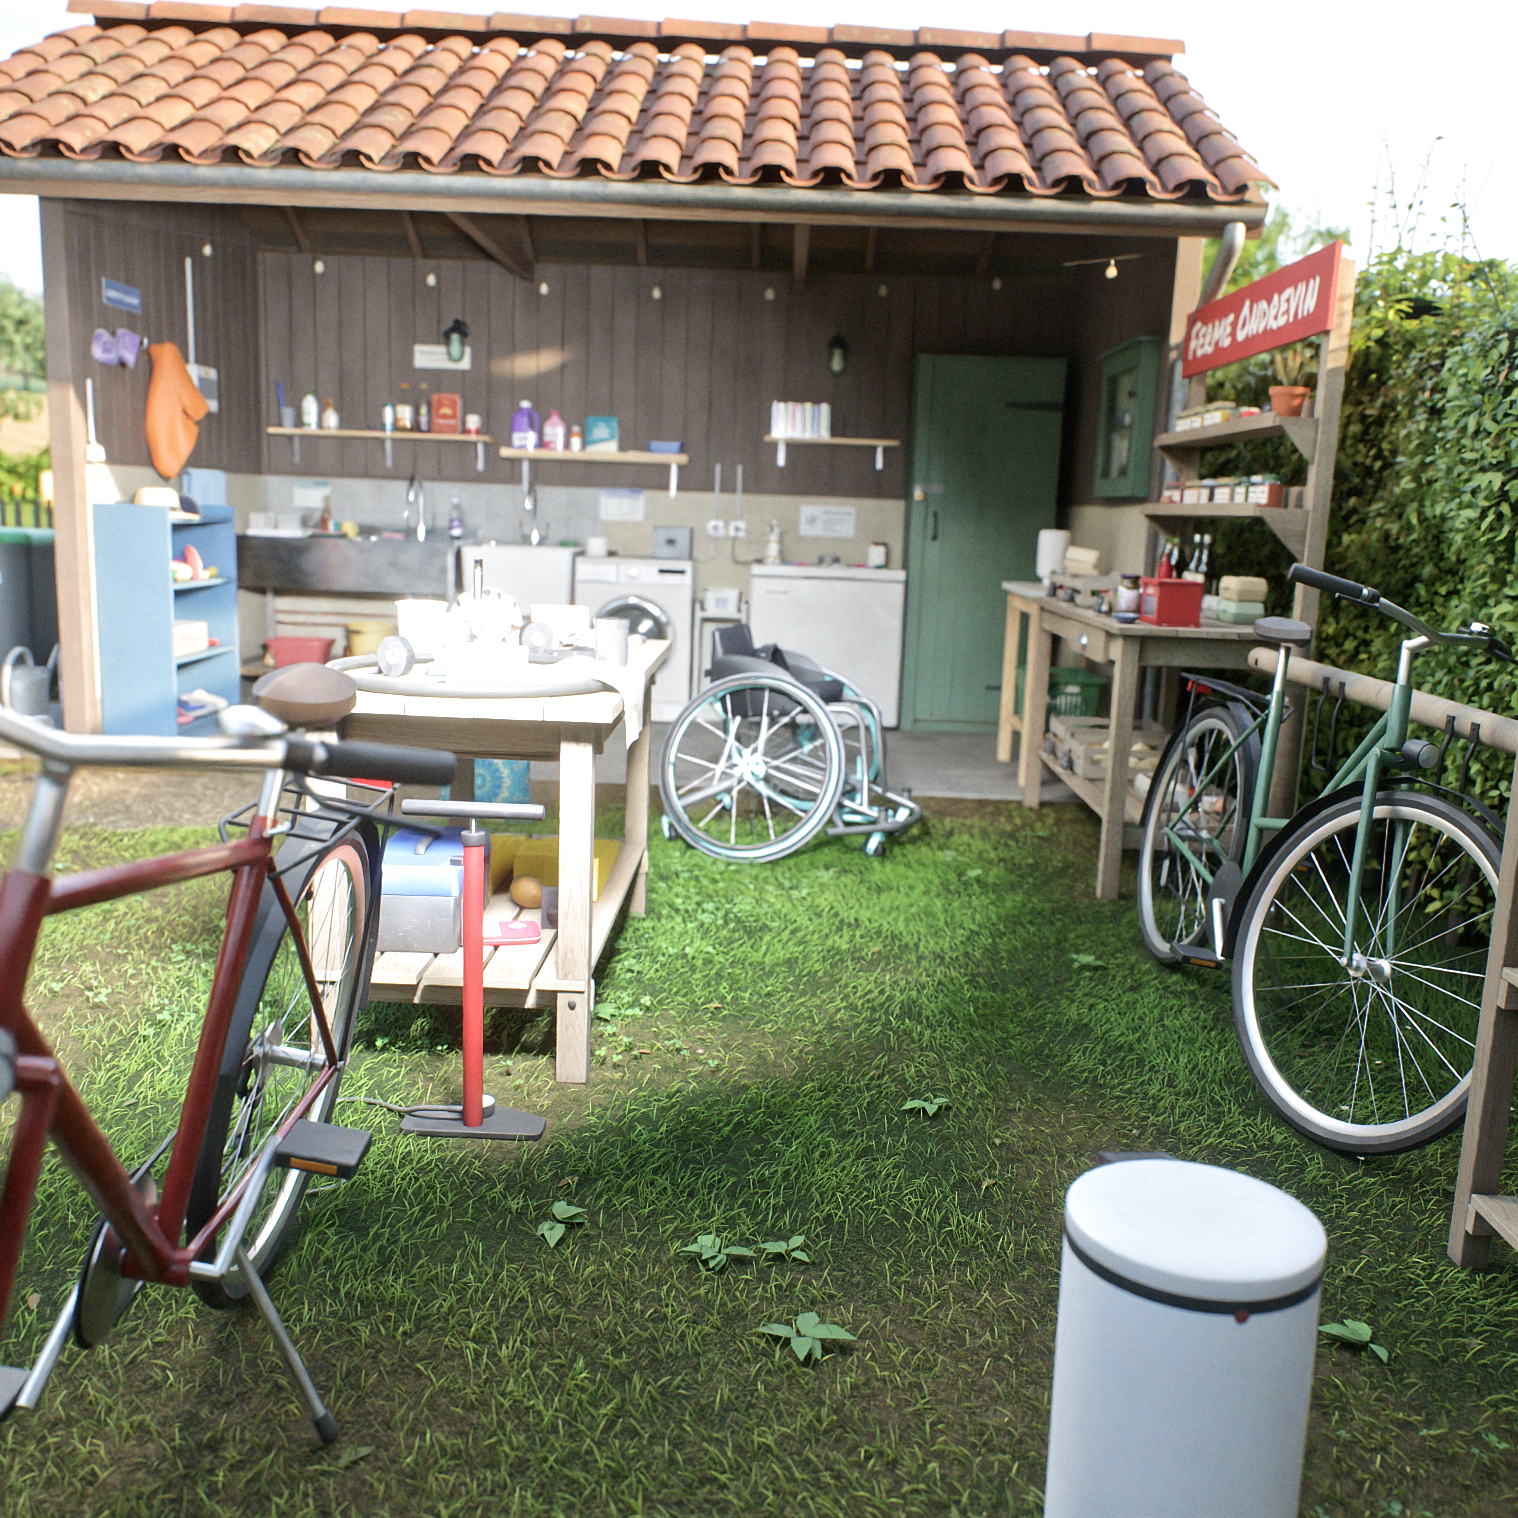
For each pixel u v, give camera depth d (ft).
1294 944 12.646
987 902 13.936
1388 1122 9.086
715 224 24.351
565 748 8.791
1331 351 13.187
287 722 5.203
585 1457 5.595
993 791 19.436
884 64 20.049
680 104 17.973
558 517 25.667
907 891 14.196
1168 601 13.802
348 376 25.295
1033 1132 8.731
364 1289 6.718
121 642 19.695
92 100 17.795
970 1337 6.518
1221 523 18.807
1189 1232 4.644
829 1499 5.411
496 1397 5.879
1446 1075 9.866
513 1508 5.253
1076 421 24.043
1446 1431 5.968
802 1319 6.517
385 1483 5.404
